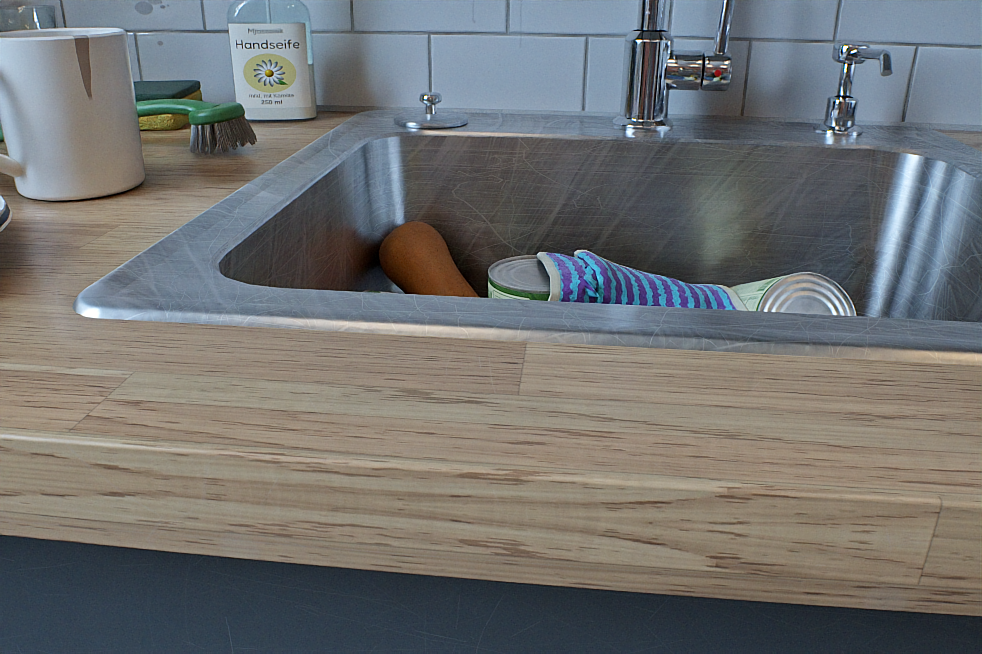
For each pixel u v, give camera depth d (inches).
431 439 9.75
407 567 9.80
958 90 28.99
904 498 8.69
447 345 12.17
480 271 28.87
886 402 10.63
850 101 27.20
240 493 9.64
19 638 13.47
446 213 28.30
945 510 8.65
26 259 15.64
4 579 12.94
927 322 12.83
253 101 29.02
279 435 9.81
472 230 28.40
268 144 25.80
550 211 27.86
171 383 11.00
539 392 10.84
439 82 31.05
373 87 31.41
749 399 10.69
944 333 12.44
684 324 12.70
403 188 27.86
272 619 12.57
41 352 11.85
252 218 17.88
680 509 9.02
